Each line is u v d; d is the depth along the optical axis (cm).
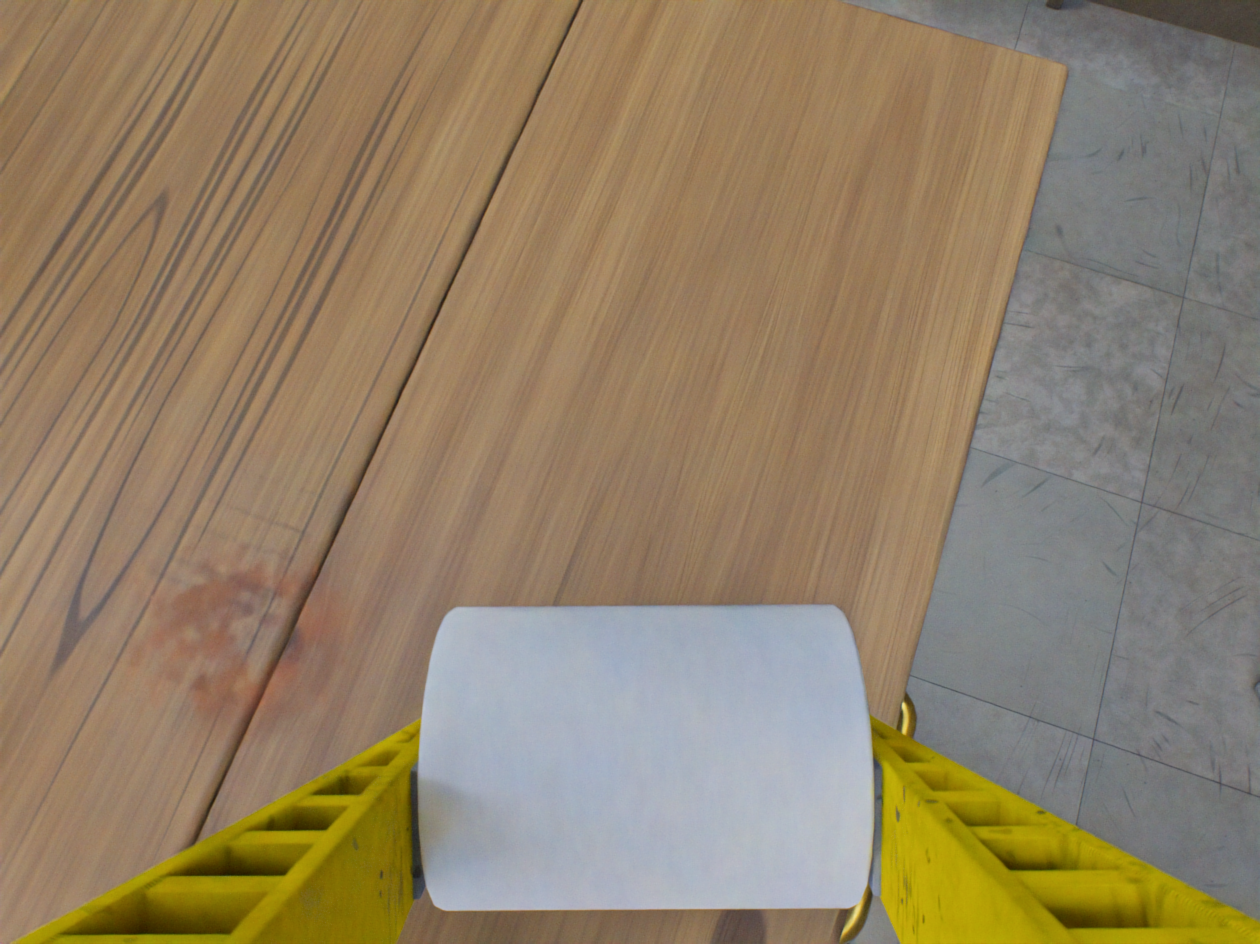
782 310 27.8
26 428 26.6
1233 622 117.5
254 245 28.4
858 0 145.6
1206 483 122.9
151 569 25.4
